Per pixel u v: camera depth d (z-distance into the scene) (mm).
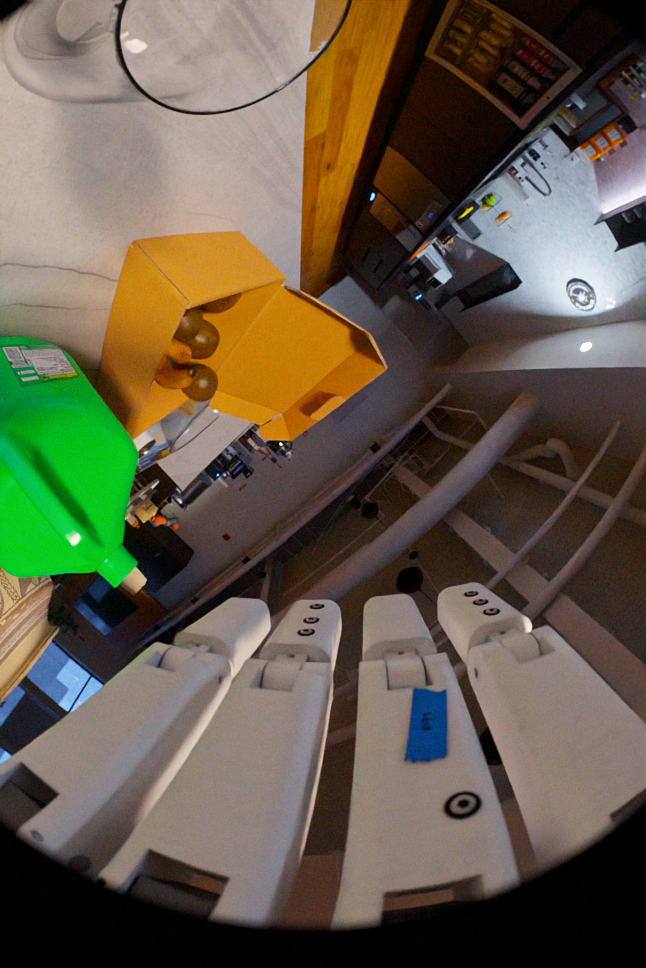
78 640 4253
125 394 402
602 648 811
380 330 5372
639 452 1565
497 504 2930
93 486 213
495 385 3308
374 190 2364
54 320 246
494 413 3841
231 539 5742
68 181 133
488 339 3801
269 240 511
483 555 2179
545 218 1644
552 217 1574
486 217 2203
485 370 3306
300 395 668
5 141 58
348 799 1065
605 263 1413
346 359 579
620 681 558
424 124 1292
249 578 5860
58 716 2410
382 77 977
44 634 209
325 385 620
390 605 62
